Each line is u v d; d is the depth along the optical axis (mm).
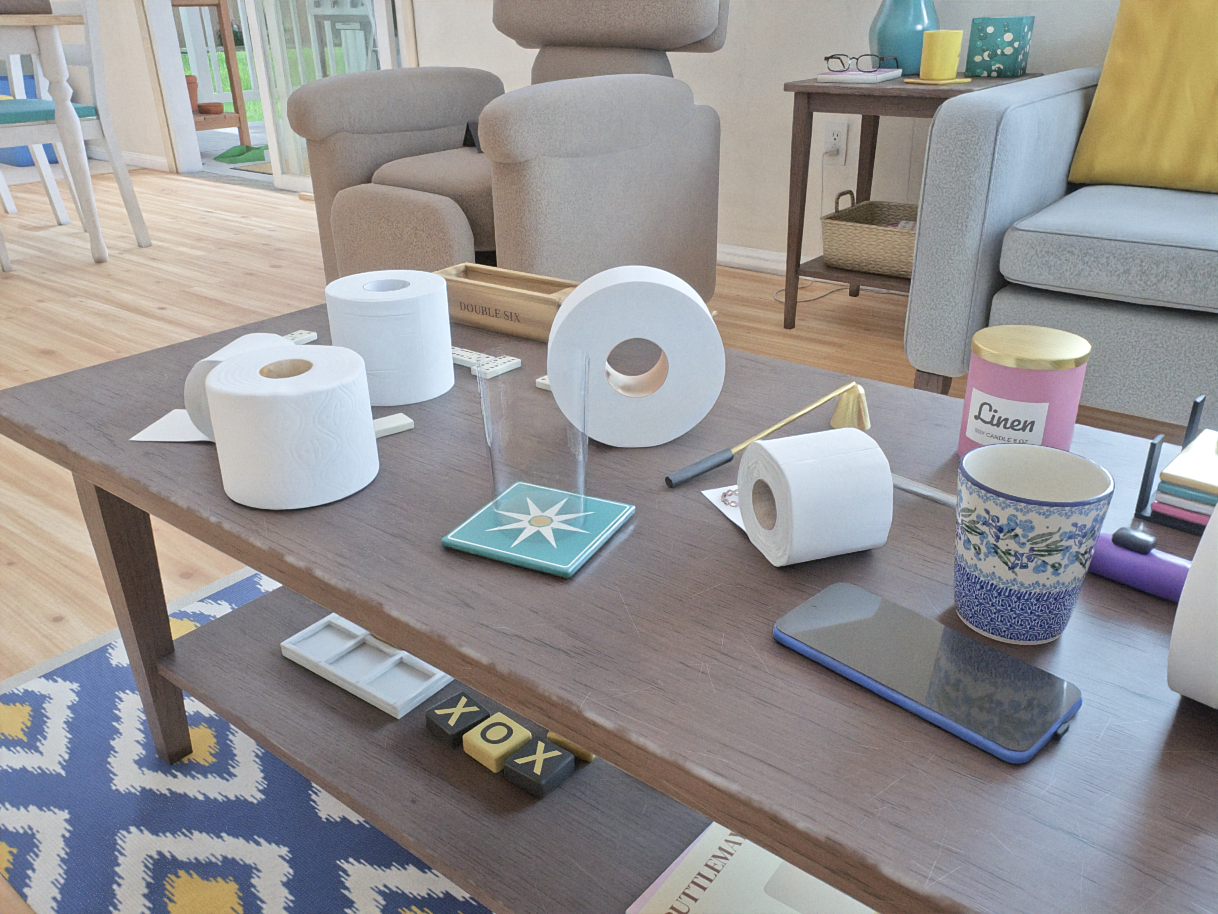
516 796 882
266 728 971
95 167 5272
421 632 593
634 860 815
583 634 581
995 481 594
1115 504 719
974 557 558
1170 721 507
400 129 2412
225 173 5063
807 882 778
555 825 851
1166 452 798
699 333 783
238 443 711
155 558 1041
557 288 1122
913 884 418
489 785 895
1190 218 1687
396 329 887
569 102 1968
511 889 791
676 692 532
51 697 1245
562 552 652
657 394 803
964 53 2538
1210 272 1552
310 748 944
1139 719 508
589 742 524
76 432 870
